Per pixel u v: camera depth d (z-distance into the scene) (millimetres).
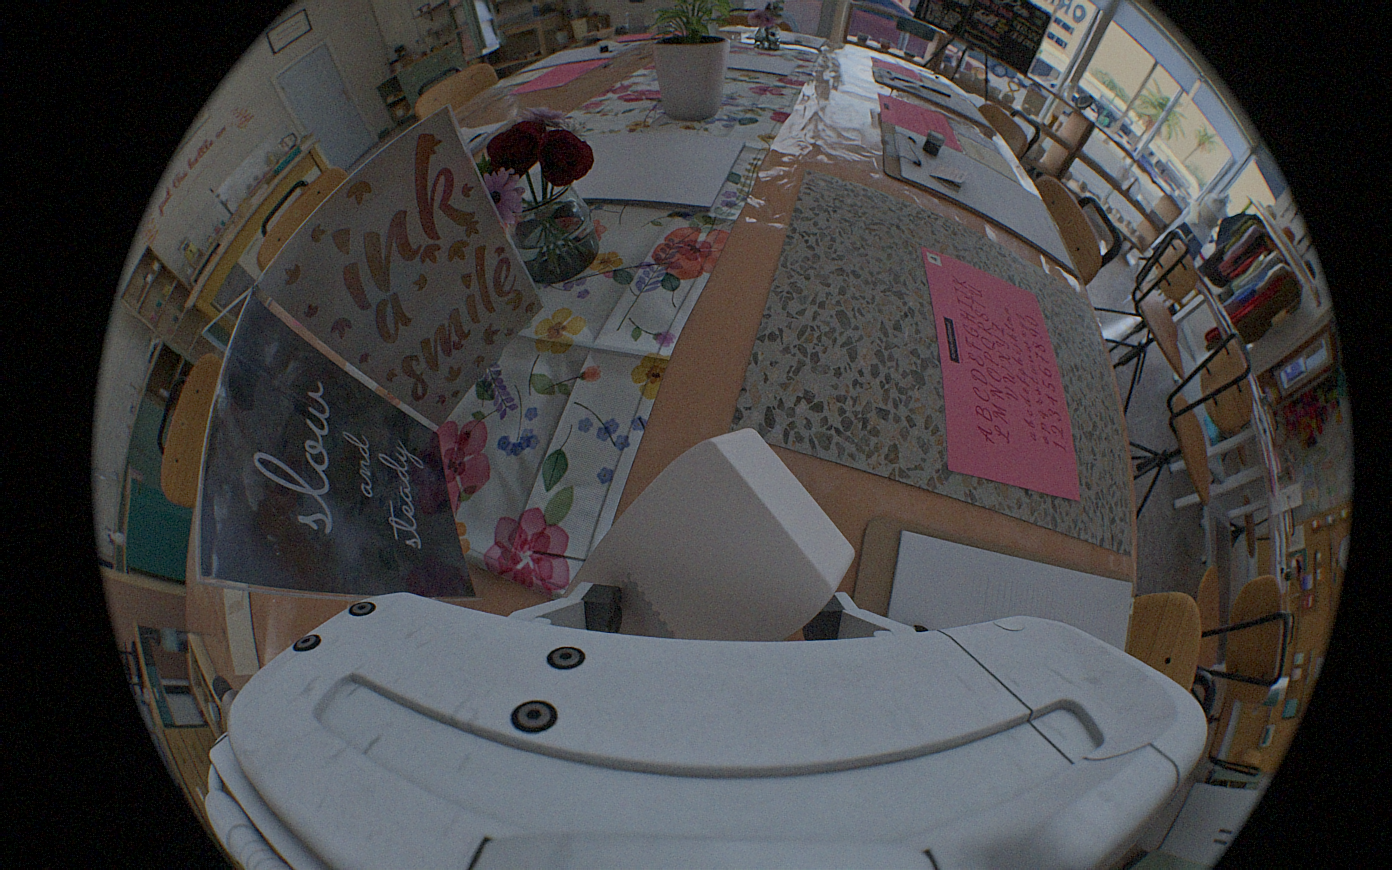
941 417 247
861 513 225
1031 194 393
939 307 280
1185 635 181
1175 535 1000
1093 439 252
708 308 267
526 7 1413
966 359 264
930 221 324
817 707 55
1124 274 1672
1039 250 337
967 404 251
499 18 1458
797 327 264
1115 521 228
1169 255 561
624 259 281
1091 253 362
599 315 262
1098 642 51
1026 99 1405
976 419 248
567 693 54
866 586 209
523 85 486
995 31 691
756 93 426
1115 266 1679
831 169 344
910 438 241
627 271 276
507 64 1911
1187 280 469
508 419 235
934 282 289
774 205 312
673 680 62
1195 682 140
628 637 77
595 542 213
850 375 253
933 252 304
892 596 205
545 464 226
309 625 174
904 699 55
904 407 248
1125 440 257
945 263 300
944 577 208
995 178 389
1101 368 282
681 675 64
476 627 69
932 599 204
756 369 251
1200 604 419
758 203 312
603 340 255
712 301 270
